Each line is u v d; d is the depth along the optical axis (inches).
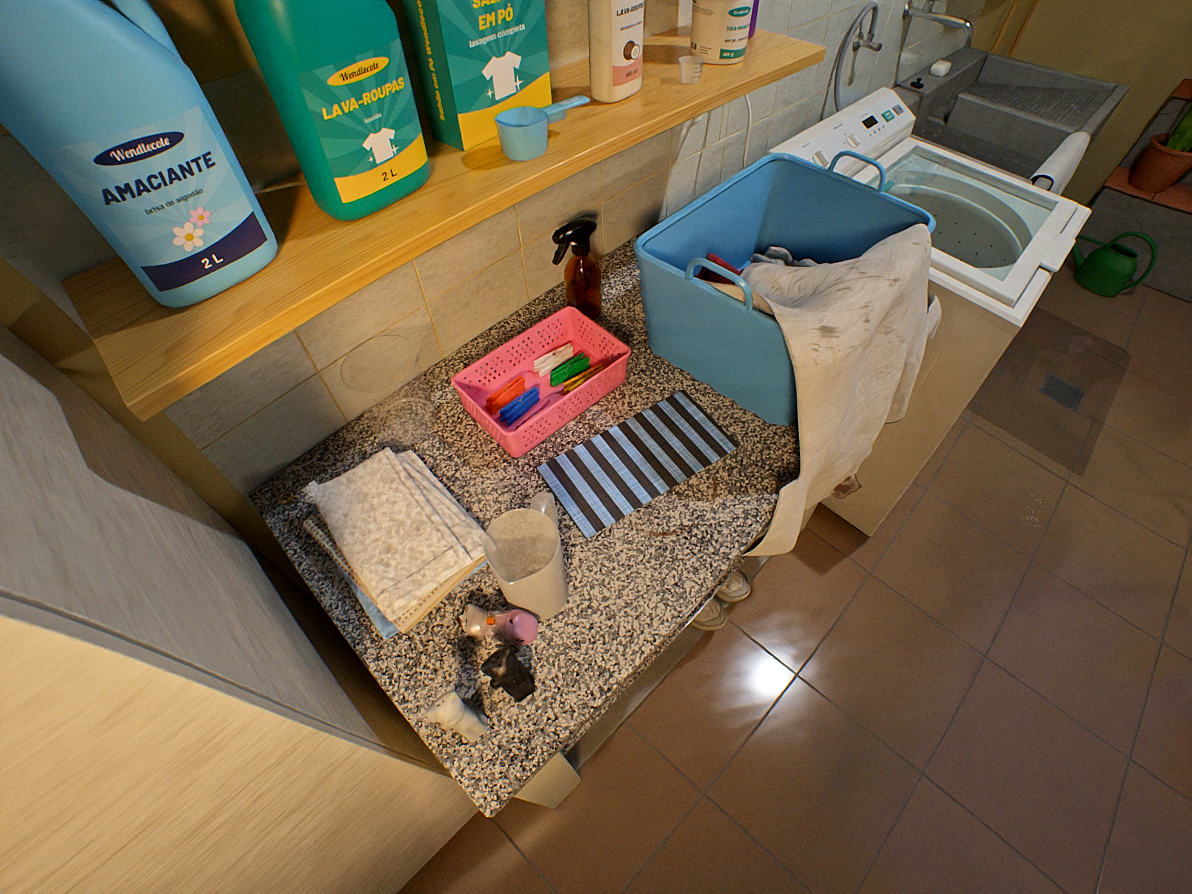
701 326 32.88
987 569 64.70
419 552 28.19
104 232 15.75
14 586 9.63
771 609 62.66
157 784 14.28
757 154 54.66
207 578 20.14
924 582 64.01
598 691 25.50
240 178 17.45
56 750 11.31
